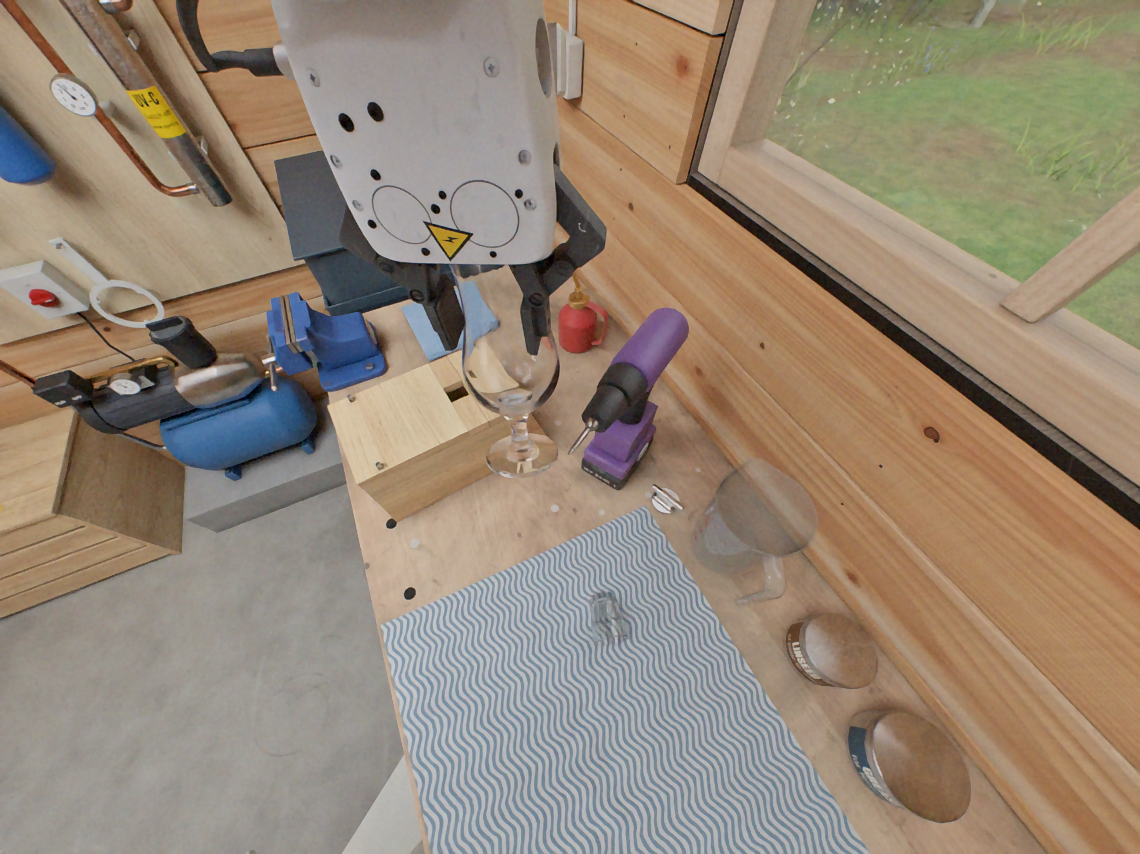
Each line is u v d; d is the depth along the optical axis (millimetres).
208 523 1483
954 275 346
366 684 1270
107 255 1045
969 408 344
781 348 490
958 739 467
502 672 512
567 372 781
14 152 783
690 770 456
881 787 418
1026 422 320
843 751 462
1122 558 286
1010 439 327
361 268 869
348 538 1527
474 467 621
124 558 1400
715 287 553
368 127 149
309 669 1296
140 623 1384
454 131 145
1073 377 293
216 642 1346
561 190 175
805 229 435
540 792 448
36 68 780
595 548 592
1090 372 286
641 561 583
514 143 148
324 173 971
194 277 1166
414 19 120
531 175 158
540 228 177
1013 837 421
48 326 1112
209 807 1121
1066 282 287
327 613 1386
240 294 1273
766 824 431
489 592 564
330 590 1426
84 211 963
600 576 572
